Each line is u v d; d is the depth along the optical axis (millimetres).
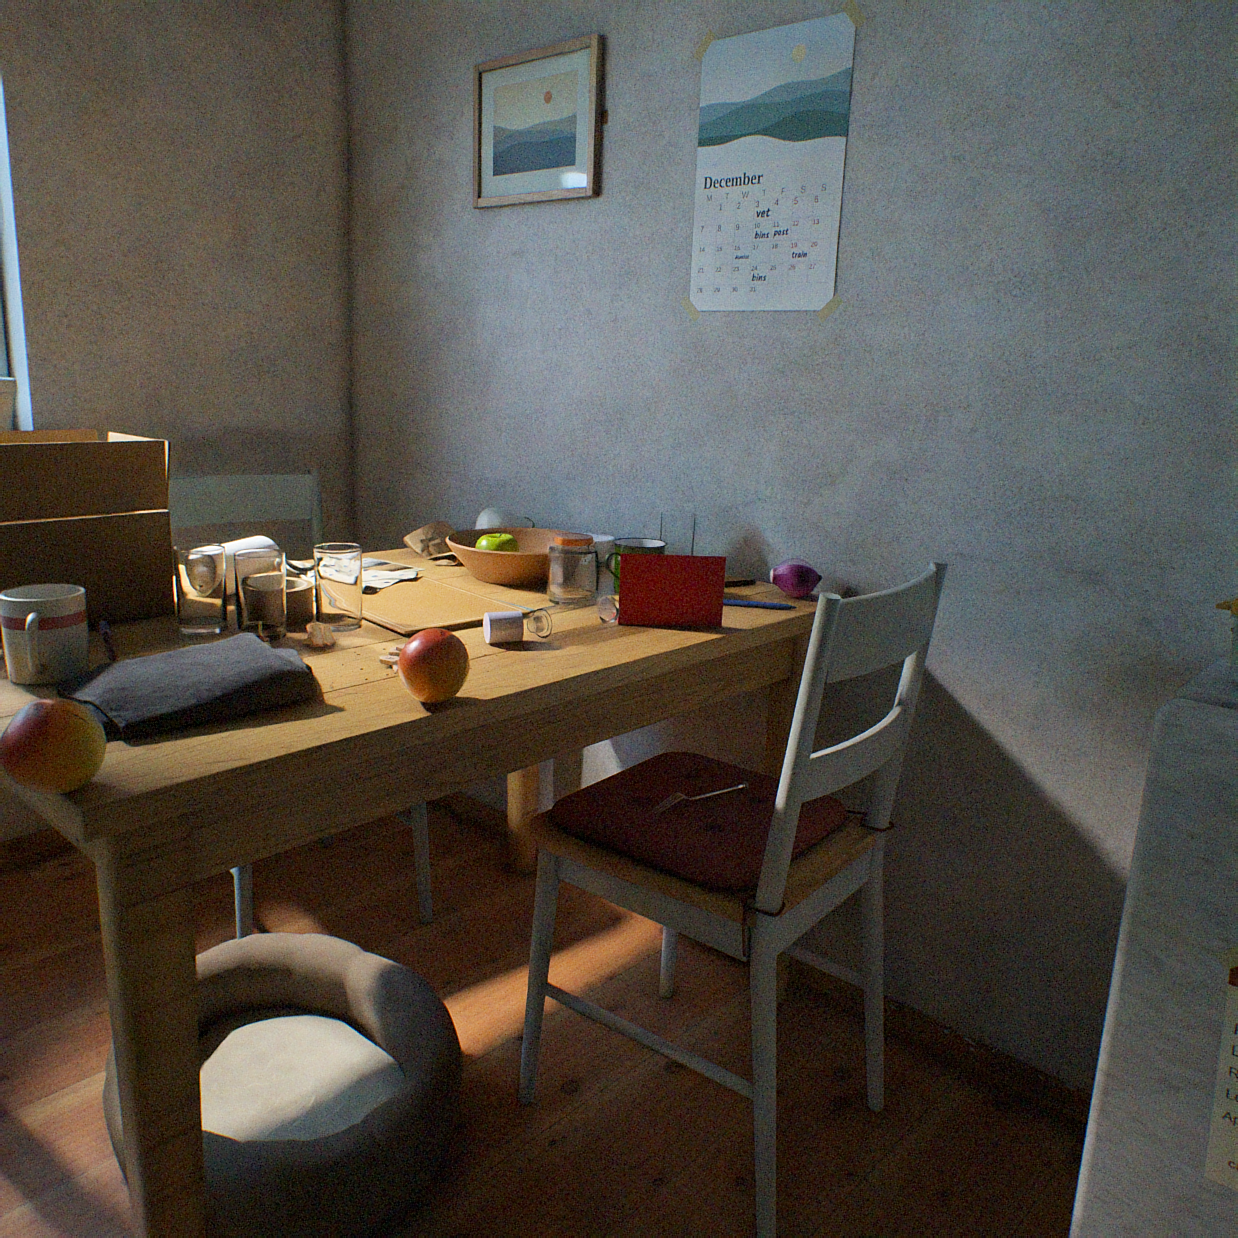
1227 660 979
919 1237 1350
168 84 2154
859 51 1567
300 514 2154
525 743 1247
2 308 2092
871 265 1603
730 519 1857
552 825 1468
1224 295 1287
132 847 883
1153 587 1391
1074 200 1390
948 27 1472
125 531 1336
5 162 1979
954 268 1515
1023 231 1441
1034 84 1404
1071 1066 1565
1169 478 1359
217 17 2202
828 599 1132
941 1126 1553
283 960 1672
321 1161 1246
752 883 1302
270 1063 1559
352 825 1076
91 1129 1473
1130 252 1353
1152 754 853
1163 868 857
